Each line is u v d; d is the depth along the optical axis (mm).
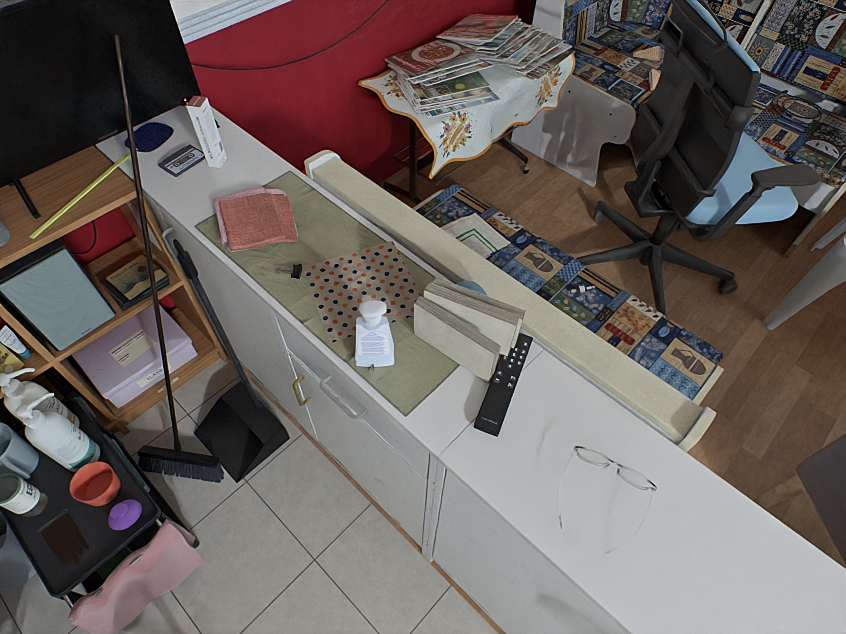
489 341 931
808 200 2045
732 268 2247
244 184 1311
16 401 1275
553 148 2553
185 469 1662
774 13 2139
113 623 1332
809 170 1551
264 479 1694
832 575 825
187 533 1442
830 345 2032
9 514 1327
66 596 1218
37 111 1182
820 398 1901
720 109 1431
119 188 1294
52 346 1391
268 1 1537
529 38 2072
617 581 814
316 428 1569
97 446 1412
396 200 1259
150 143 1391
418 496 1192
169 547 1309
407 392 991
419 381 1005
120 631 1448
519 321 954
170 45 1307
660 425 954
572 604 890
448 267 1143
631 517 870
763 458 1767
